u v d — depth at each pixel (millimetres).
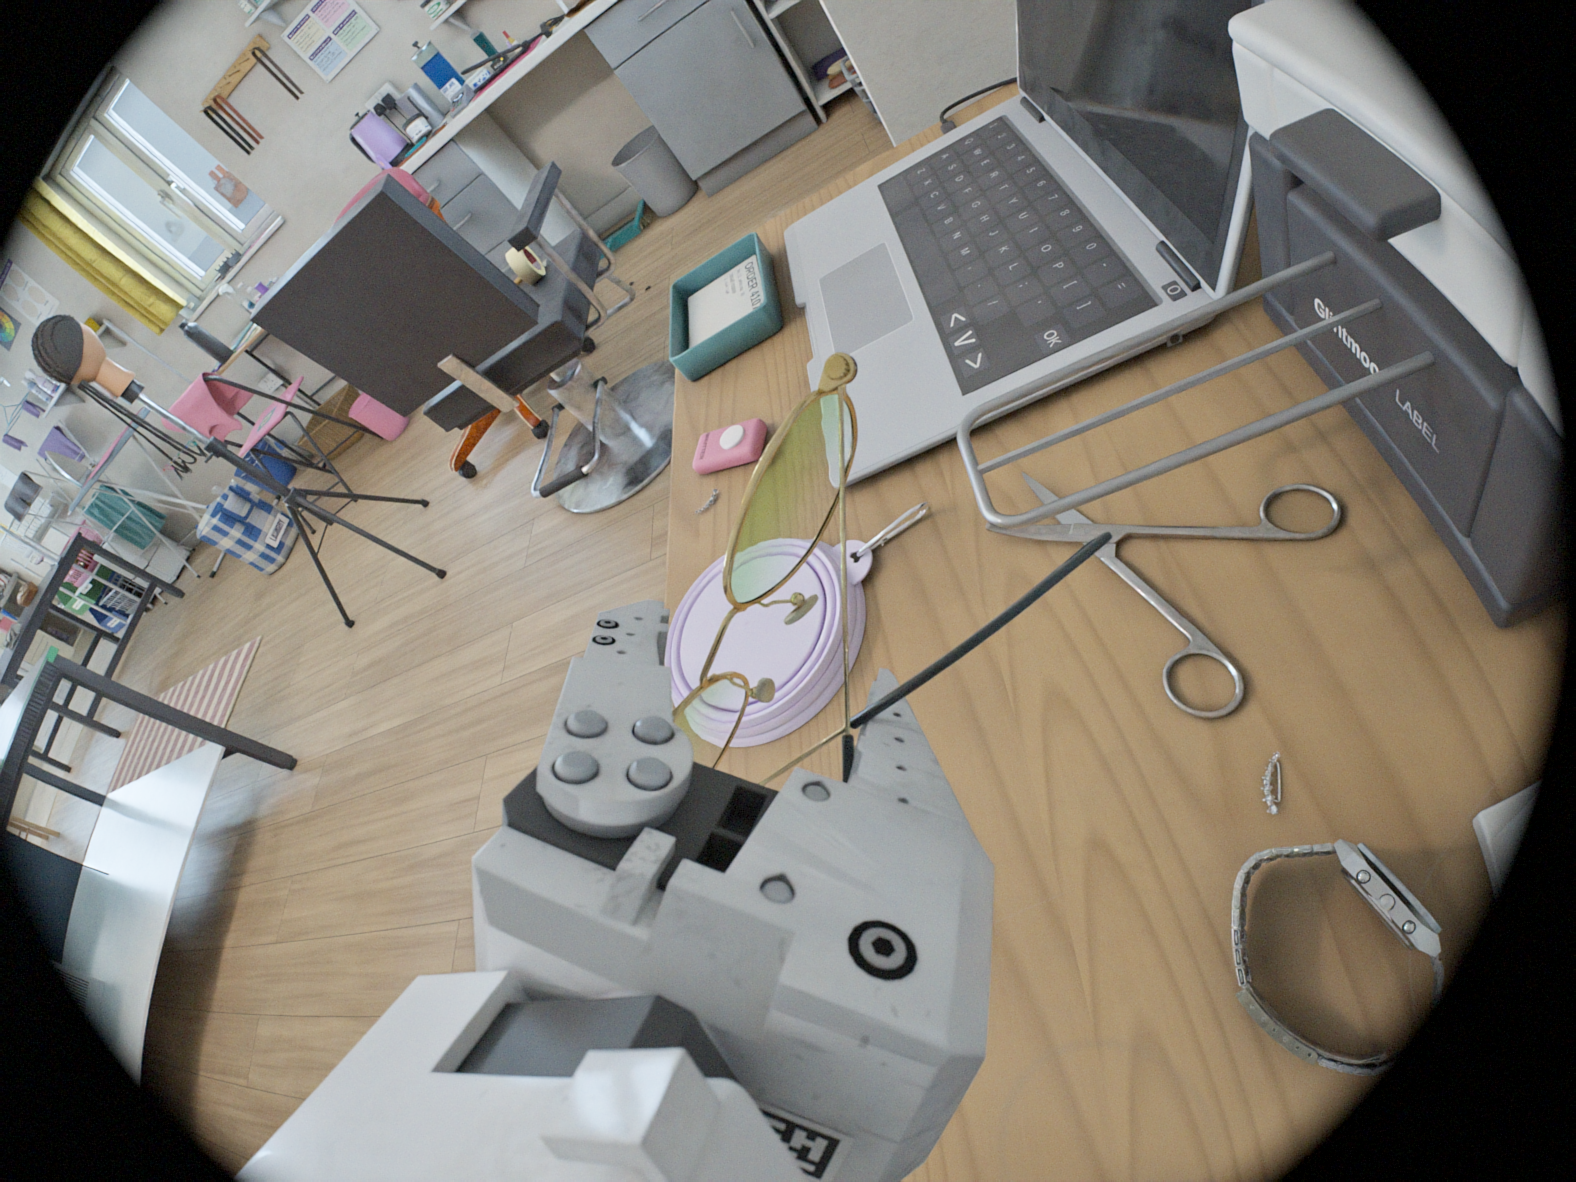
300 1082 1427
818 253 560
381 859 1684
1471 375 174
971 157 515
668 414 1974
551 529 2052
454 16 2427
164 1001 1939
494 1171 53
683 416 563
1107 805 257
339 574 2808
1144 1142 194
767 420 499
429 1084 67
